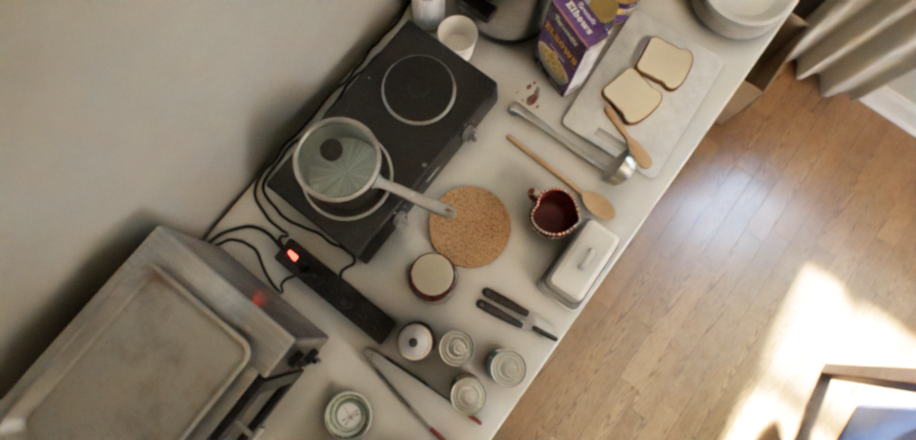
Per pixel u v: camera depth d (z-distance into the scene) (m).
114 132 0.660
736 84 1.064
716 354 1.679
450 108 0.969
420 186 0.965
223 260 0.867
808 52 1.795
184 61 0.684
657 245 1.750
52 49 0.524
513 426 1.632
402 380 0.944
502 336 0.960
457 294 0.976
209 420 0.705
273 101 0.921
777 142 1.826
